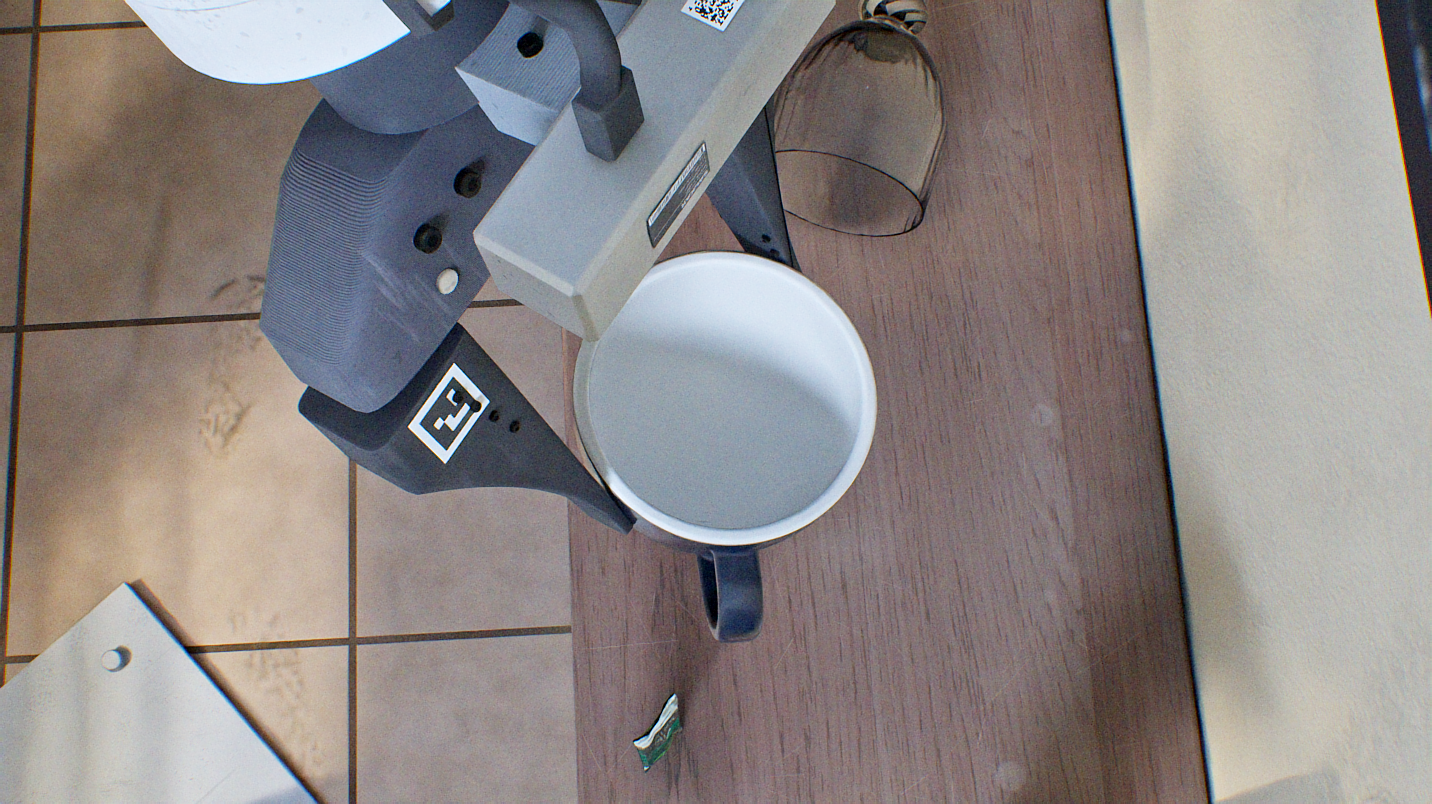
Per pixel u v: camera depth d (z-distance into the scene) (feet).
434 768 5.245
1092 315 2.841
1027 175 2.908
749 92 1.208
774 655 2.695
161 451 5.521
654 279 1.718
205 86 5.864
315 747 5.265
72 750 5.226
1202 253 2.553
